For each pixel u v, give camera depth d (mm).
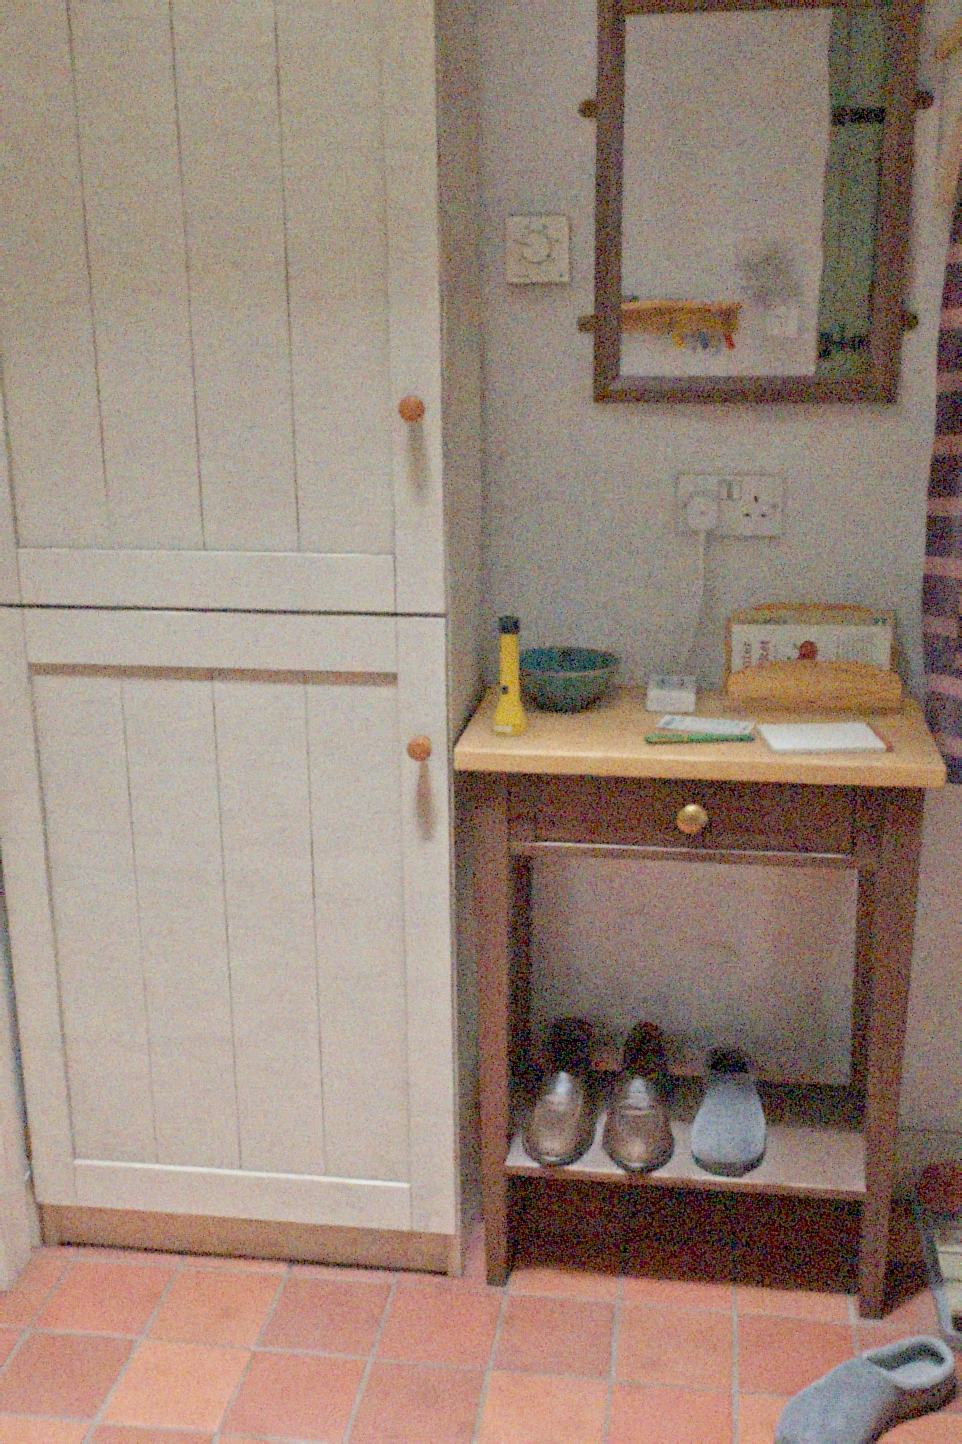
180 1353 2093
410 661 1973
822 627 2125
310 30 1791
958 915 2293
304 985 2130
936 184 2006
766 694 2111
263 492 1948
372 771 2030
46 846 2127
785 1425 1895
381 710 2005
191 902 2119
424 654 1968
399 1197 2191
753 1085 2241
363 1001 2123
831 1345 2096
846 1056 2380
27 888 2140
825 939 2333
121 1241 2319
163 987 2162
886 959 1992
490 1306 2178
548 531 2223
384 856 2060
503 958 2068
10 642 2044
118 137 1854
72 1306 2189
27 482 1988
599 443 2179
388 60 1780
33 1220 2307
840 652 2126
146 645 2018
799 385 2099
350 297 1867
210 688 2030
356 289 1863
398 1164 2186
